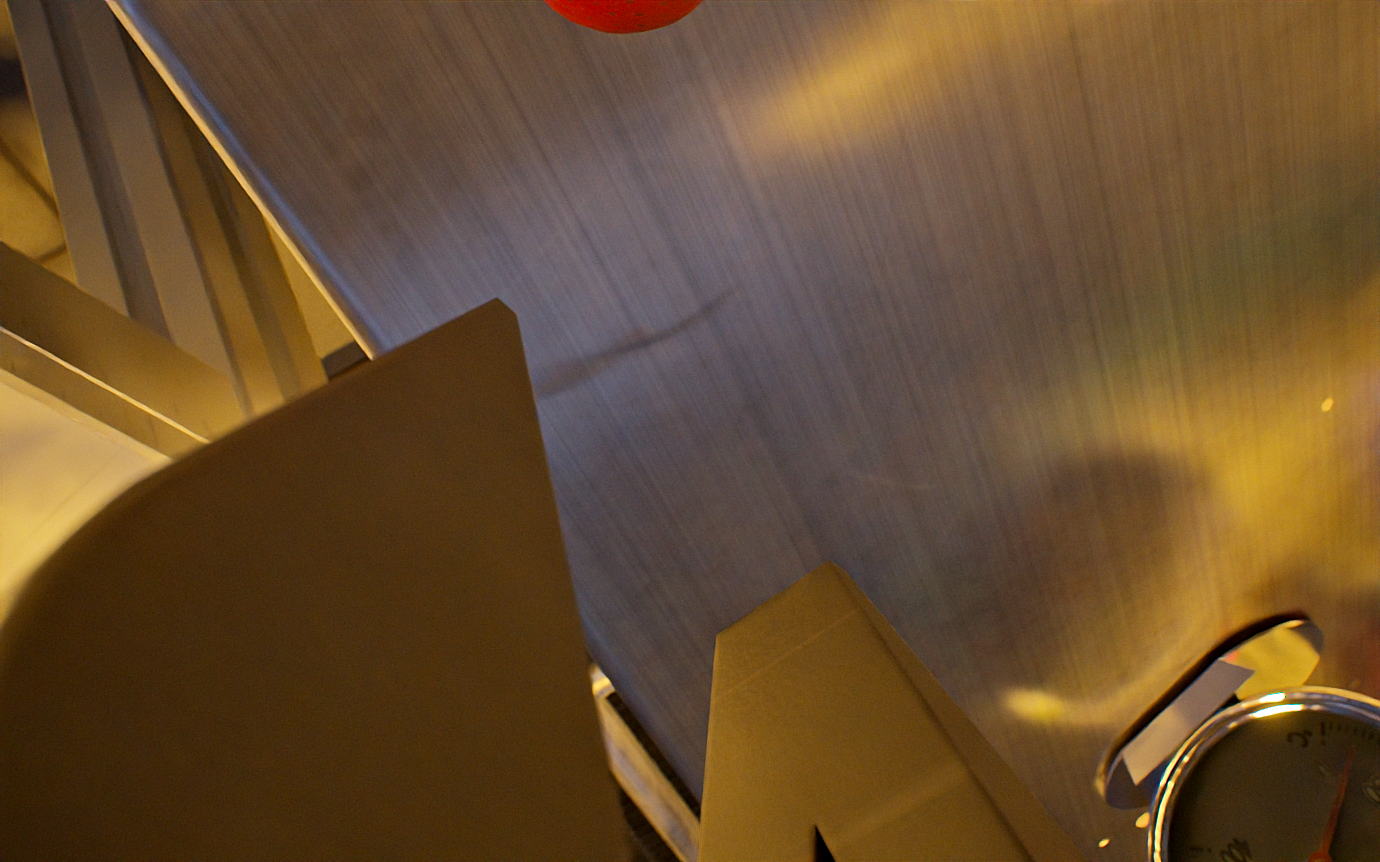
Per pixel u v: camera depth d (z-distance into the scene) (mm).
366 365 65
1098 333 263
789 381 242
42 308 343
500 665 52
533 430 78
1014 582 301
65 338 342
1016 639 314
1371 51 244
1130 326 265
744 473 252
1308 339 287
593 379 227
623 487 243
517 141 196
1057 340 260
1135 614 325
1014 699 329
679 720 288
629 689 277
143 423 339
